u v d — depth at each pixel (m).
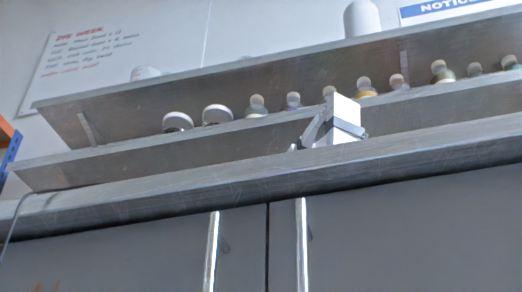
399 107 1.230
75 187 0.591
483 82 1.162
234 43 1.797
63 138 1.600
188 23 1.909
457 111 1.248
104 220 0.595
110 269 0.564
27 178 1.391
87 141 1.614
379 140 0.535
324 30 1.732
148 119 1.548
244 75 1.426
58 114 1.518
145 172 1.389
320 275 0.506
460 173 0.539
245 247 0.543
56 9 2.202
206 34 1.856
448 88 1.174
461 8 1.643
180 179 0.562
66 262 0.583
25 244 0.612
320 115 0.833
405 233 0.512
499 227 0.494
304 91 1.481
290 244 0.533
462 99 1.216
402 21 1.668
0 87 1.949
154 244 0.571
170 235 0.573
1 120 1.645
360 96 1.311
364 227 0.526
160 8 2.010
